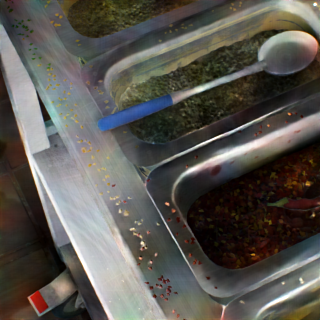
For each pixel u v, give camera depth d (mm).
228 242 501
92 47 554
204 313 556
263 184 518
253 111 522
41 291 1299
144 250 582
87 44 555
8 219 1483
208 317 554
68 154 1019
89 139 634
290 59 563
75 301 1328
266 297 454
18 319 1382
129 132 516
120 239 590
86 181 633
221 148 507
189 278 570
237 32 579
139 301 912
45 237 1464
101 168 619
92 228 963
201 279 461
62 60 677
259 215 508
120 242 595
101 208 616
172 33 558
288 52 566
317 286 465
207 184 518
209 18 565
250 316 448
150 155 506
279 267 464
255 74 562
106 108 525
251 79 559
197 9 569
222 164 512
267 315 460
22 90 916
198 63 576
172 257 579
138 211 599
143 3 606
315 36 572
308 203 500
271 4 576
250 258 497
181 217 483
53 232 1198
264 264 465
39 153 1021
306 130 528
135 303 911
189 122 548
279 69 559
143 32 560
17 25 699
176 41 558
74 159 646
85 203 981
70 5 616
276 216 508
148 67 564
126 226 593
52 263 1436
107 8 600
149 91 557
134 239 587
